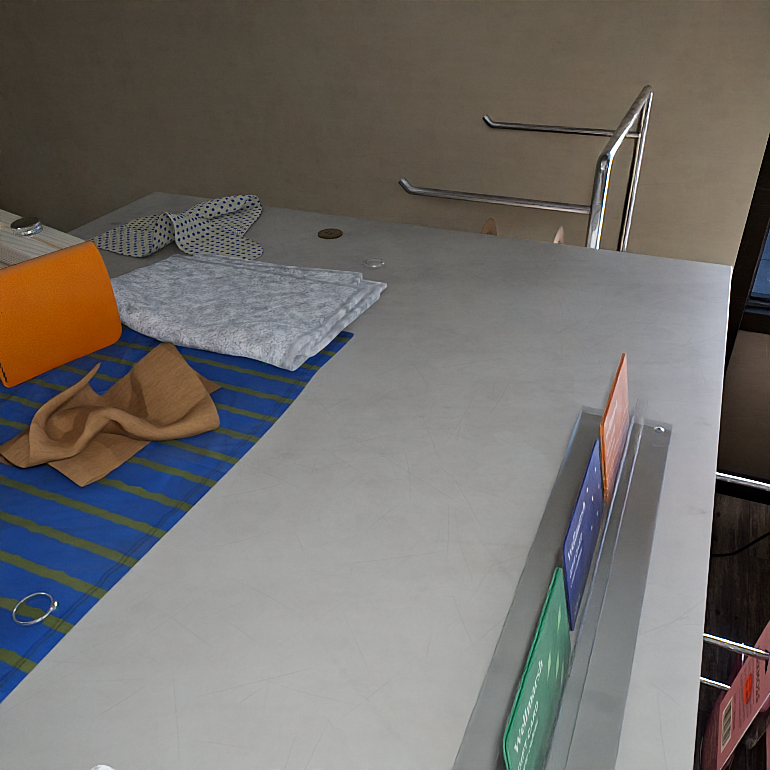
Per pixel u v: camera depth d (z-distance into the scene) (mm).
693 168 1346
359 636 345
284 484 440
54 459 429
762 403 1643
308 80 1568
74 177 2001
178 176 1850
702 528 399
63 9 1731
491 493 428
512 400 509
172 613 359
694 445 461
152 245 739
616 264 701
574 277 679
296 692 320
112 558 391
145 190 1920
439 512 415
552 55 1344
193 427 472
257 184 1764
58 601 362
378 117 1547
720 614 1462
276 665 332
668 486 428
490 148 1483
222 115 1703
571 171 1440
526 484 433
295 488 436
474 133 1480
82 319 560
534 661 265
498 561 382
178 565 386
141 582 377
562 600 305
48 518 419
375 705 314
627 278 674
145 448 472
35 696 322
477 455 458
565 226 1503
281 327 560
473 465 450
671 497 420
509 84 1402
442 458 457
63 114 1900
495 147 1477
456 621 350
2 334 521
